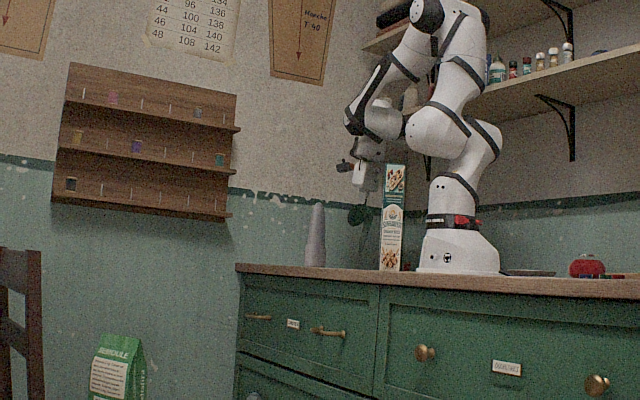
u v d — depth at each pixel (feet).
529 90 5.249
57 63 5.693
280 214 6.784
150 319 5.975
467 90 4.747
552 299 3.047
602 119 5.291
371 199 7.401
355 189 7.298
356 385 4.418
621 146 5.085
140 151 5.879
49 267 5.526
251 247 6.582
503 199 6.244
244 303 6.307
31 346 3.692
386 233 5.515
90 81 5.808
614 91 5.020
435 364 3.771
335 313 4.837
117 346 4.540
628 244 4.904
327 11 7.290
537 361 3.096
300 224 6.898
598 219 5.206
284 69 6.936
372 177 6.348
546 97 5.365
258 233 6.636
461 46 4.760
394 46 7.156
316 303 5.105
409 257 7.441
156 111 6.128
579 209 5.401
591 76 4.727
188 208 6.014
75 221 5.685
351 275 4.573
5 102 5.421
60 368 5.487
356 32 7.483
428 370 3.818
